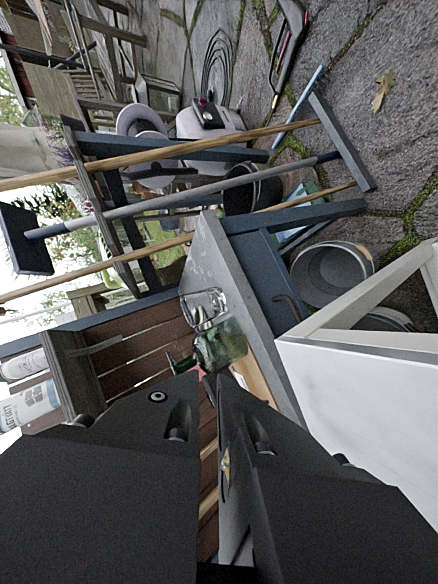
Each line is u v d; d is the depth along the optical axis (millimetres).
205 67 1026
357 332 140
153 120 790
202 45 993
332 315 196
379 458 124
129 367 563
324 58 568
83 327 536
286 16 591
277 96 719
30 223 415
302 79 639
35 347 490
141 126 752
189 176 1109
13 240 369
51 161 1419
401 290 604
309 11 559
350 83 536
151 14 1319
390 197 547
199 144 509
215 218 285
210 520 535
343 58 531
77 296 698
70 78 1791
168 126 1147
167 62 1359
